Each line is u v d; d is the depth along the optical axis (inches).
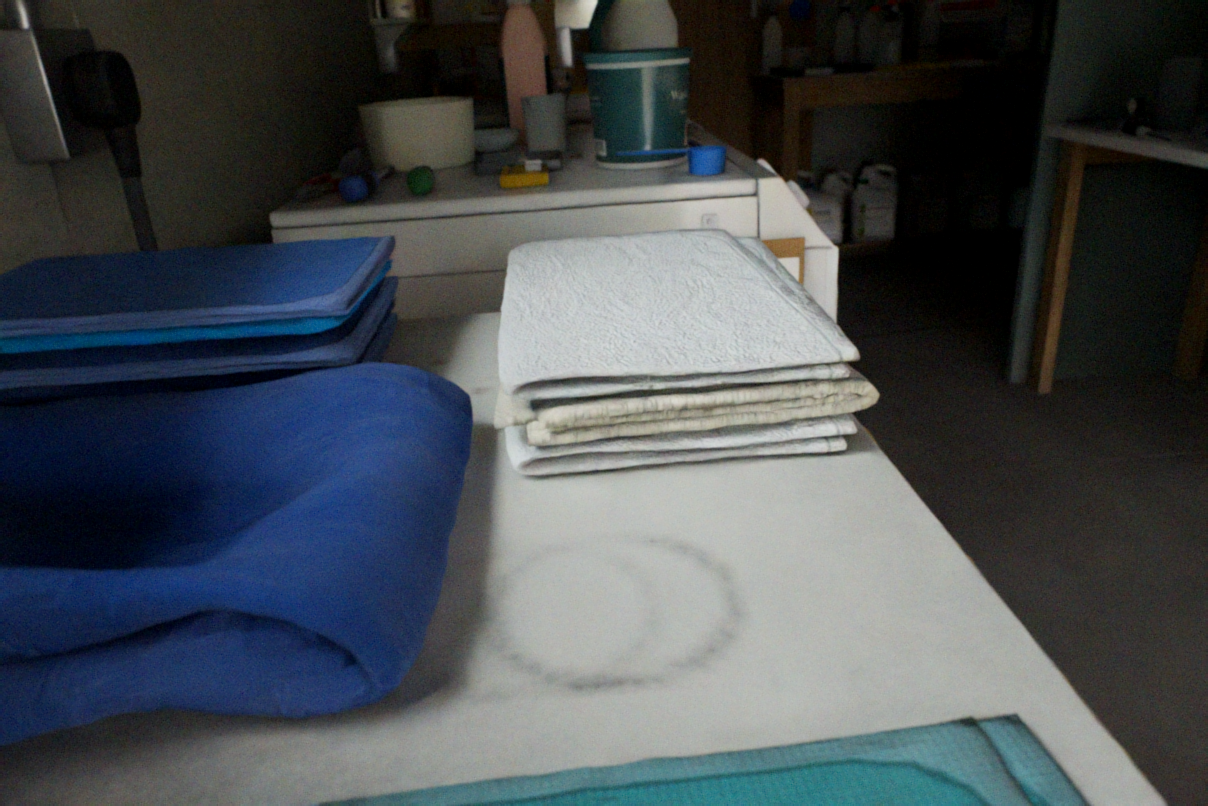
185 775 11.98
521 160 49.16
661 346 19.67
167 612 12.04
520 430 20.16
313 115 67.81
